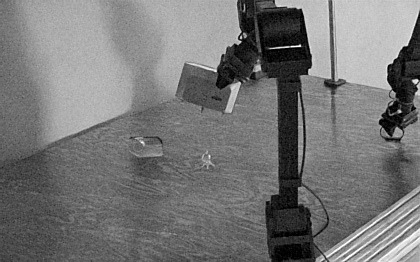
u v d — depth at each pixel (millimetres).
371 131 2540
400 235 1824
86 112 2786
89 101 2786
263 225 2012
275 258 1558
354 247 1787
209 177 2313
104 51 2794
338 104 2802
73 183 2350
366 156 2359
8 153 2577
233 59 1838
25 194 2302
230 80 1846
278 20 1396
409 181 2174
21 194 2304
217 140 2577
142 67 2939
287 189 1521
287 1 3485
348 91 2925
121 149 2572
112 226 2072
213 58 3207
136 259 1902
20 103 2576
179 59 3070
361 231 1853
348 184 2191
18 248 1995
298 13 1423
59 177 2400
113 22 2798
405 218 1906
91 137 2696
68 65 2691
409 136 2475
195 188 2251
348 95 2883
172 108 2906
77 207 2195
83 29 2708
